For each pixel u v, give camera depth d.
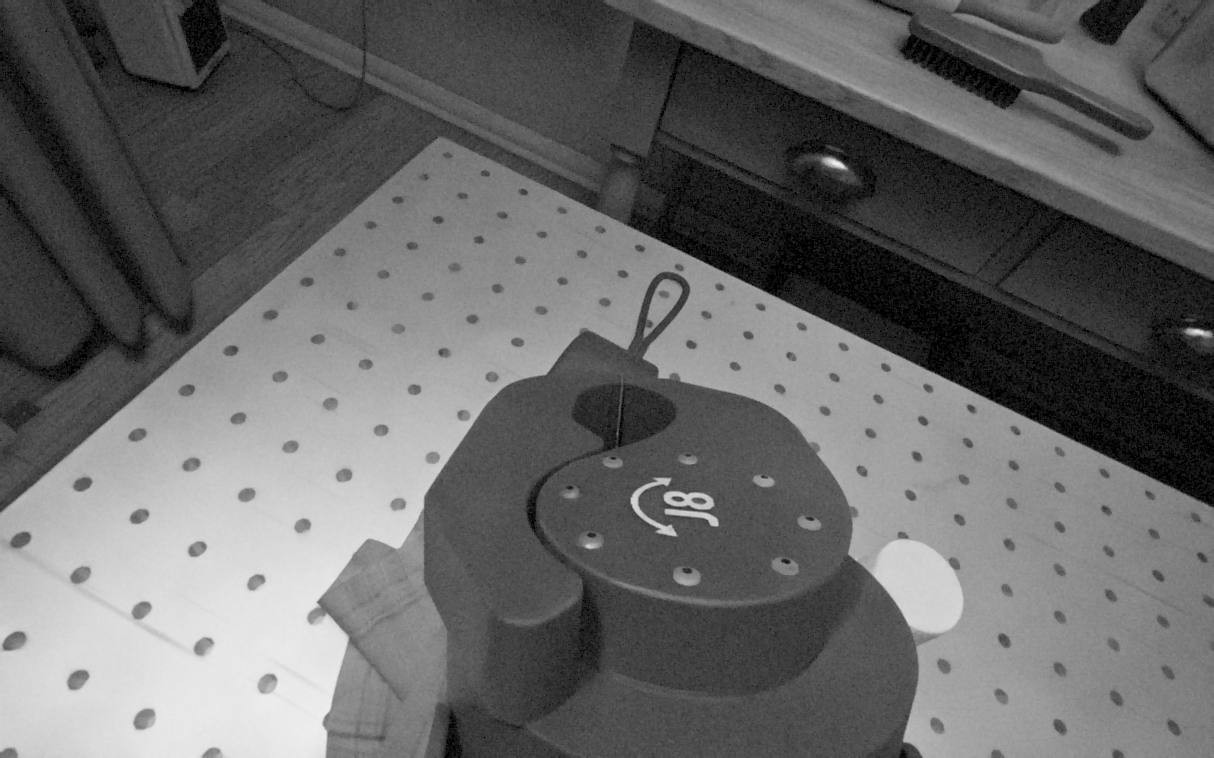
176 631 0.226
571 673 0.072
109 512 0.243
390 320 0.318
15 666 0.212
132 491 0.249
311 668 0.228
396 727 0.194
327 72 1.647
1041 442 0.362
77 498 0.244
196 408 0.273
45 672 0.212
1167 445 1.439
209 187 1.355
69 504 0.242
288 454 0.270
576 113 1.487
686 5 0.611
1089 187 0.574
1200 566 0.335
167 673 0.219
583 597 0.077
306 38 1.650
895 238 0.716
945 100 0.610
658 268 0.377
